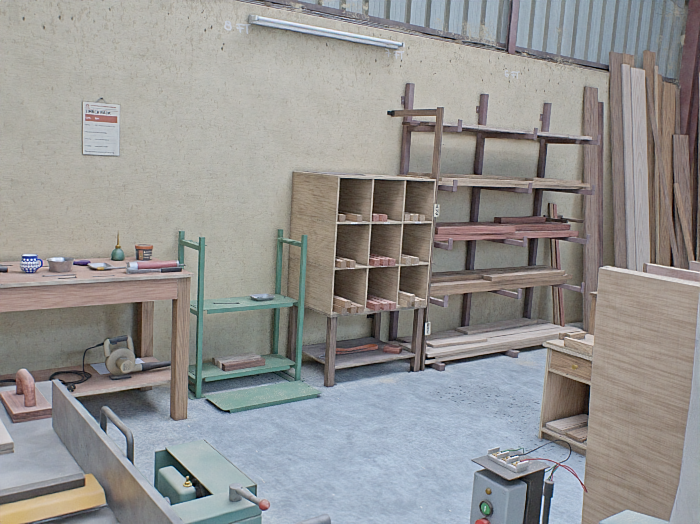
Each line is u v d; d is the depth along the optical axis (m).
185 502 1.248
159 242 4.397
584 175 6.611
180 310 3.852
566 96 6.456
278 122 4.757
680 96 7.465
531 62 6.114
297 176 4.827
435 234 5.207
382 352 5.072
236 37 4.486
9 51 3.747
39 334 4.061
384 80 5.221
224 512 1.223
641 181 6.988
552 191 6.249
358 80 5.085
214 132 4.498
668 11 7.353
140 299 3.709
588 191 5.946
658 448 1.845
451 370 5.202
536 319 6.532
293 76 4.769
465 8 5.737
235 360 4.603
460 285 5.454
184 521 1.185
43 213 3.972
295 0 4.794
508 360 5.558
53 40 3.864
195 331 4.636
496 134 5.689
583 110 6.630
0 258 3.878
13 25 3.739
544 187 5.748
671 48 7.493
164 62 4.241
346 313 4.564
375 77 5.169
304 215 4.774
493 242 6.185
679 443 1.795
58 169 3.983
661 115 7.304
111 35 4.038
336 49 4.936
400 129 5.381
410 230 5.149
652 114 7.012
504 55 5.909
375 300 4.821
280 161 4.812
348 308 4.593
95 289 3.563
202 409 4.138
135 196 4.264
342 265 4.535
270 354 4.924
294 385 4.575
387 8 5.282
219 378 4.411
